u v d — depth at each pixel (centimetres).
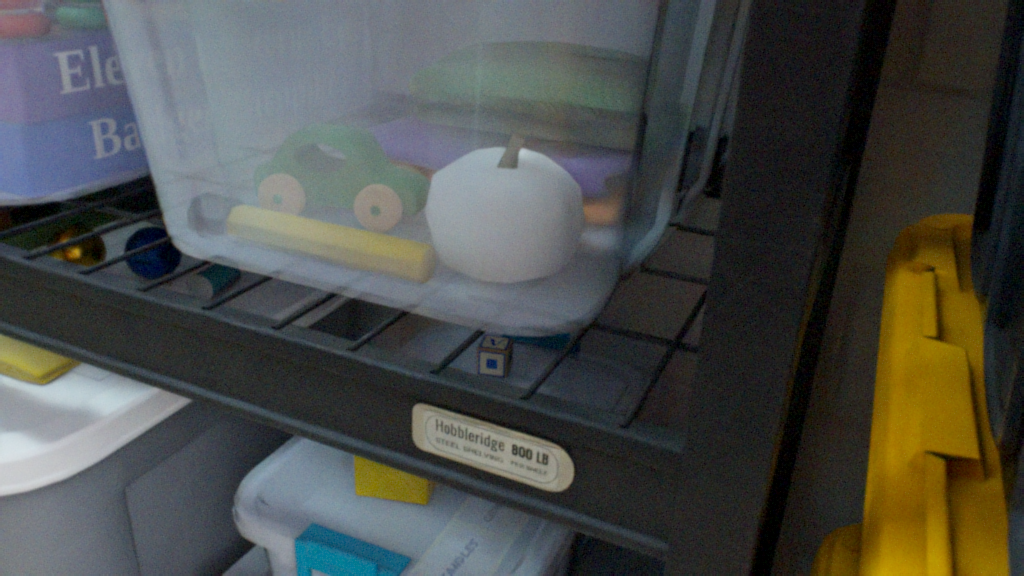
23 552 72.8
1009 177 50.3
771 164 29.2
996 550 35.3
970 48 80.3
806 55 27.4
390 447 43.2
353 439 44.2
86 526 75.5
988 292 53.1
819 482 103.6
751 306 31.4
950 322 56.4
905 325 55.7
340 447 44.4
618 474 37.5
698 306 48.7
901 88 84.4
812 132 28.2
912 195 87.2
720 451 34.2
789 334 31.1
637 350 108.1
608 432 36.6
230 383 46.9
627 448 36.5
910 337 53.9
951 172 84.9
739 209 30.2
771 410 32.5
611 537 38.6
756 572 107.9
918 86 83.7
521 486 40.3
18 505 70.2
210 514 93.3
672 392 108.0
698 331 103.4
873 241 90.6
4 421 72.3
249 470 98.1
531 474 39.5
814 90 27.7
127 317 48.8
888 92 84.8
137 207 139.7
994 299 48.3
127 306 48.0
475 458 40.7
